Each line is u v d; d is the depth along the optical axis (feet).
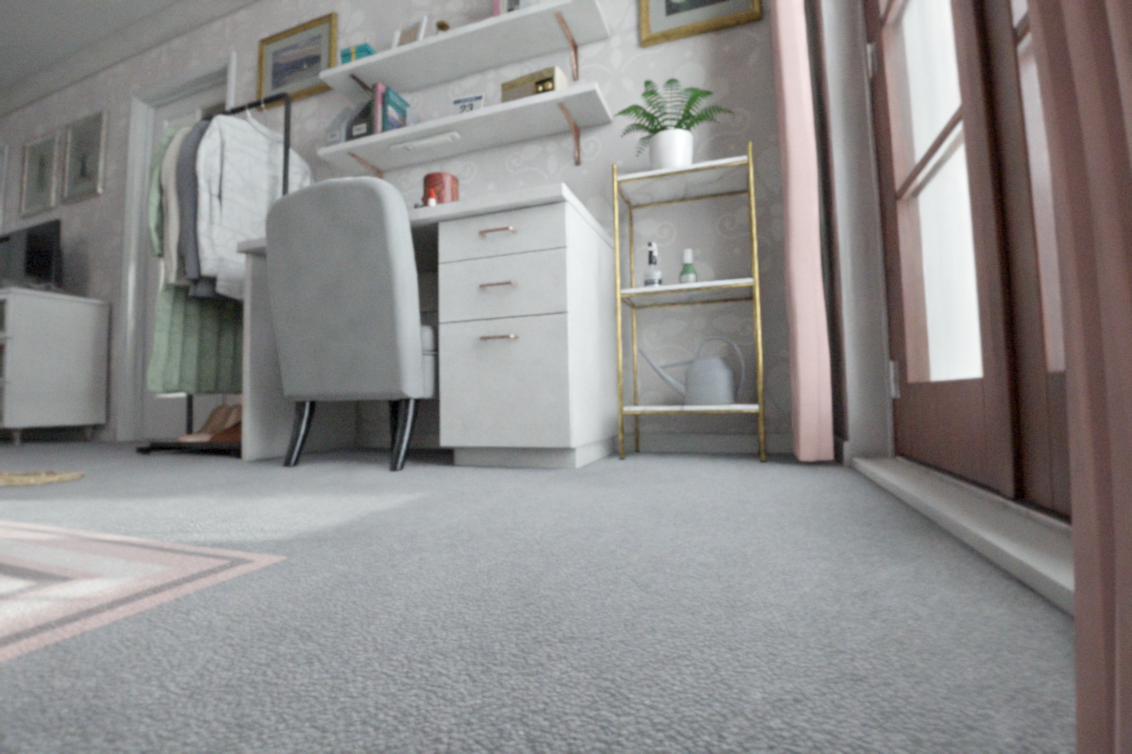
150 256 9.336
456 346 4.667
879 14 3.859
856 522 2.338
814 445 4.151
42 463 5.407
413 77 6.810
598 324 5.169
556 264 4.371
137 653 1.194
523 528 2.392
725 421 5.492
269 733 0.901
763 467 4.234
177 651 1.208
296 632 1.318
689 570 1.756
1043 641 1.155
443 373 4.701
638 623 1.348
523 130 6.211
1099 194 0.585
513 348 4.472
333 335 4.703
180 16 8.822
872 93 4.207
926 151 3.114
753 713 0.942
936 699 0.957
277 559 1.948
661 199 5.645
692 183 5.230
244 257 6.218
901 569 1.691
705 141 5.695
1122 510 0.559
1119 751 0.549
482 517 2.635
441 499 3.143
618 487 3.449
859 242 4.252
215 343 6.748
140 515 2.755
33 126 10.585
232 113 6.857
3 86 10.527
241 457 5.718
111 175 9.452
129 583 1.628
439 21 6.408
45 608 1.410
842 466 4.162
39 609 1.402
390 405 6.401
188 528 2.457
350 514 2.750
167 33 9.032
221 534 2.340
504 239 4.551
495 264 4.570
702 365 5.003
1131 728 0.539
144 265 9.320
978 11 2.254
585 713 0.958
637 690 1.032
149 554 1.956
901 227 3.751
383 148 6.554
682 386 5.150
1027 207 2.006
